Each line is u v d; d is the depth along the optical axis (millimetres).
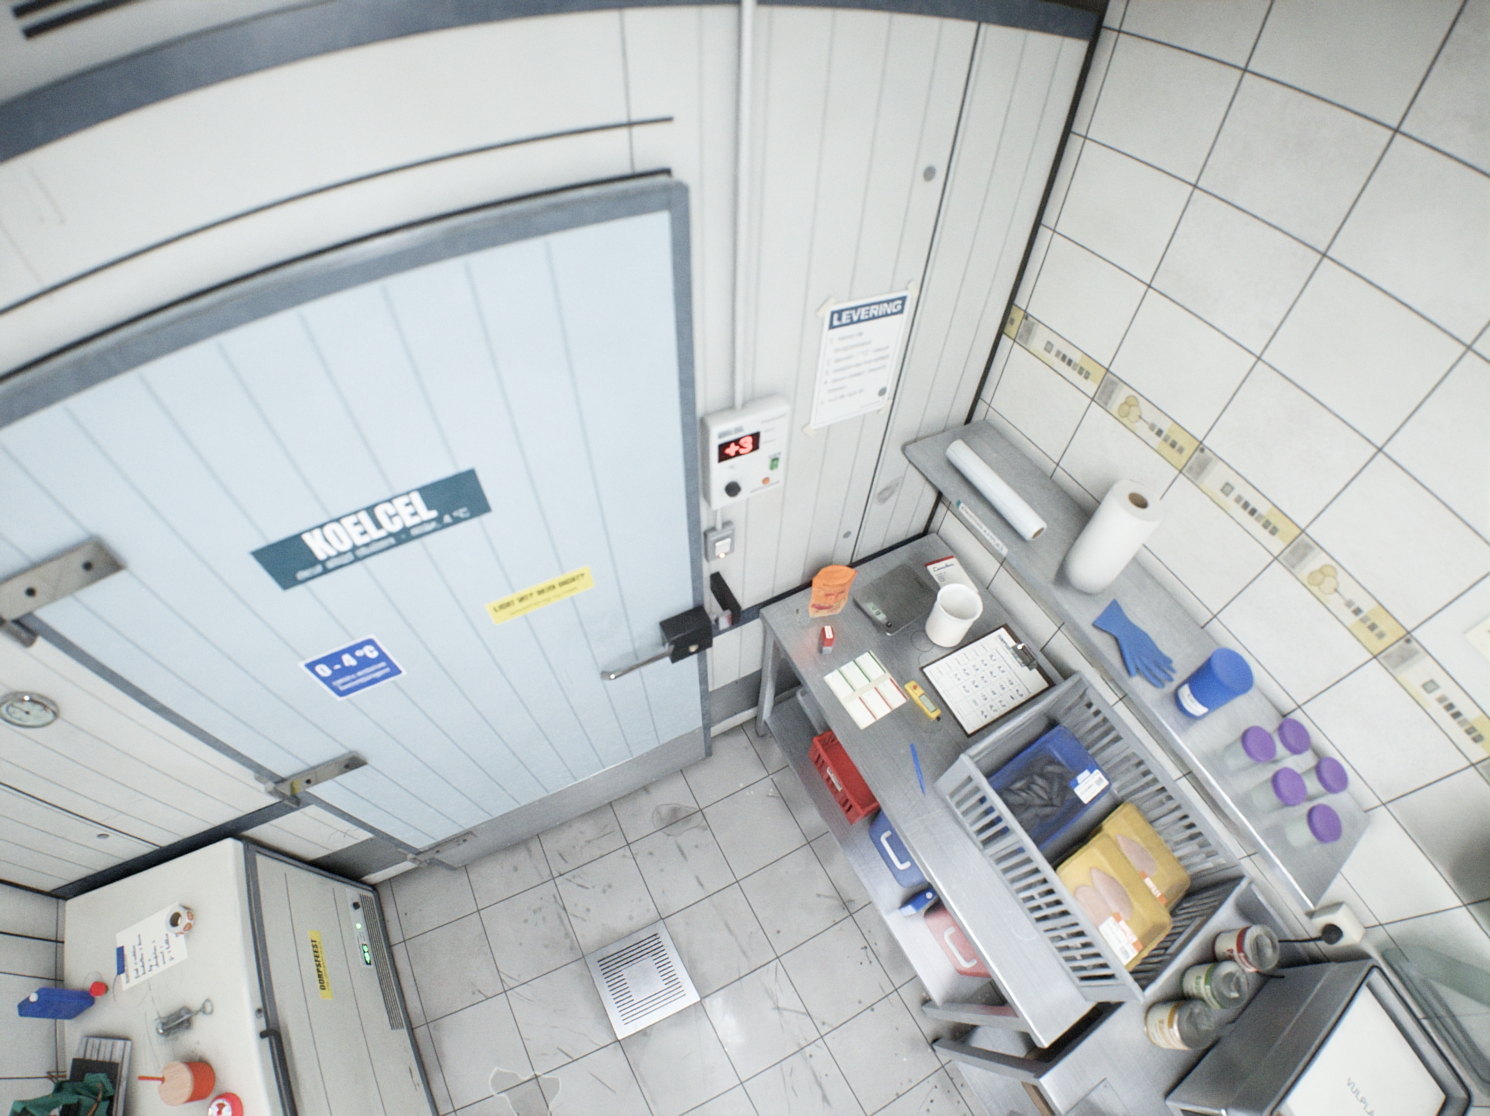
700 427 1111
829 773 1946
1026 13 734
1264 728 956
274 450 652
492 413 788
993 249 1114
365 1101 1165
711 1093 1564
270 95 446
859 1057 1636
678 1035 1674
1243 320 826
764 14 614
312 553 786
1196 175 792
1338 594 819
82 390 469
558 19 528
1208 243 826
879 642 1602
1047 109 899
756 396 1121
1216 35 652
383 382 673
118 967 965
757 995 1761
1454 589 638
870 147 826
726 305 936
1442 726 689
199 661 798
